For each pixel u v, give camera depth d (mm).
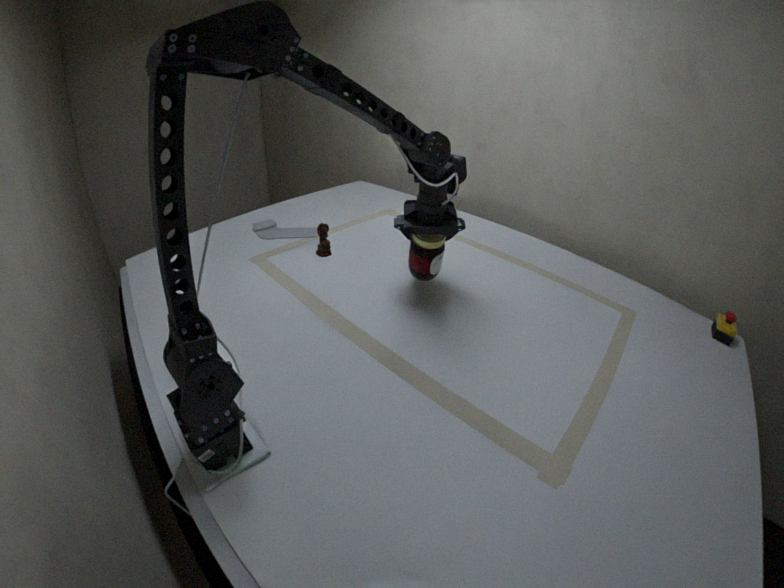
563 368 584
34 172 666
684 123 613
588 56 743
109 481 535
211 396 349
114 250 1984
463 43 1040
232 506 357
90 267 1313
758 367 604
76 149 1454
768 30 307
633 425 448
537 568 282
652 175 765
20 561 154
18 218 512
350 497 390
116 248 1992
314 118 1934
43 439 350
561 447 438
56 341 601
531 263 936
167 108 1851
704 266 715
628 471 376
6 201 448
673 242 783
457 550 320
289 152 2322
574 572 265
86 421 591
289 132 2219
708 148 584
